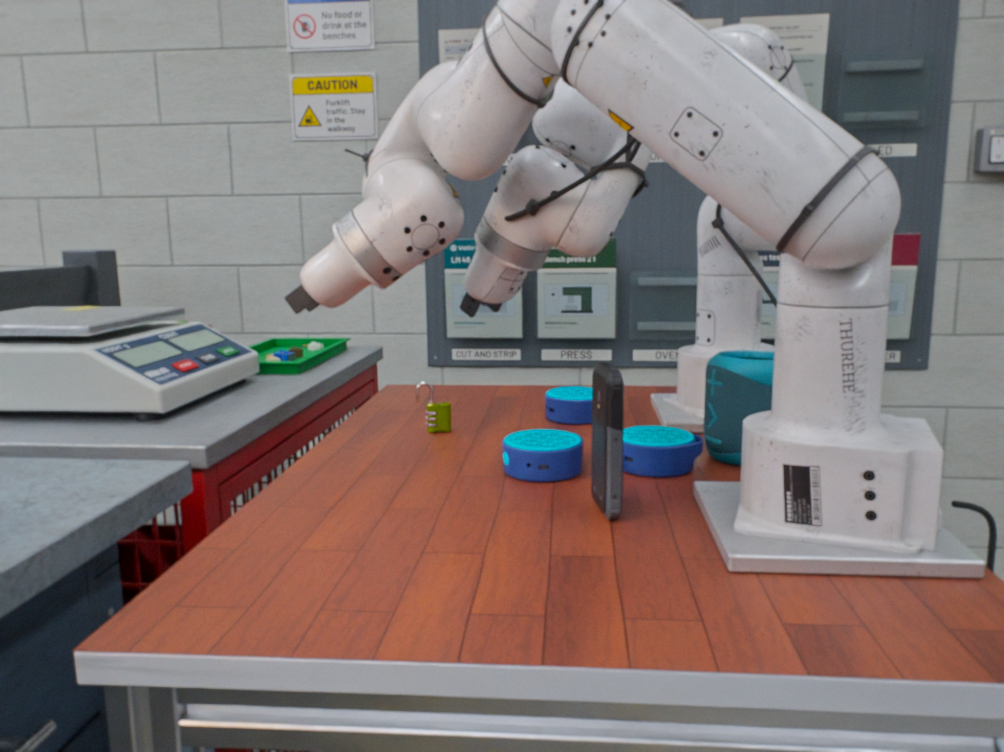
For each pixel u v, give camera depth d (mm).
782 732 483
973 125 2130
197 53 2319
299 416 1122
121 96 2365
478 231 821
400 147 768
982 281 2195
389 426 1040
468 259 2273
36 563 563
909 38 2100
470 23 2211
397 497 763
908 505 590
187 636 506
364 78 2277
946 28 2086
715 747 477
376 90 2282
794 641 491
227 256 2415
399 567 605
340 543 653
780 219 516
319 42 2273
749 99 509
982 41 2093
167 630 514
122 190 2415
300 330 2431
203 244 2417
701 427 983
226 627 517
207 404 1030
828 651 479
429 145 721
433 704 488
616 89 541
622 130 790
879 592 555
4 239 2483
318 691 482
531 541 652
